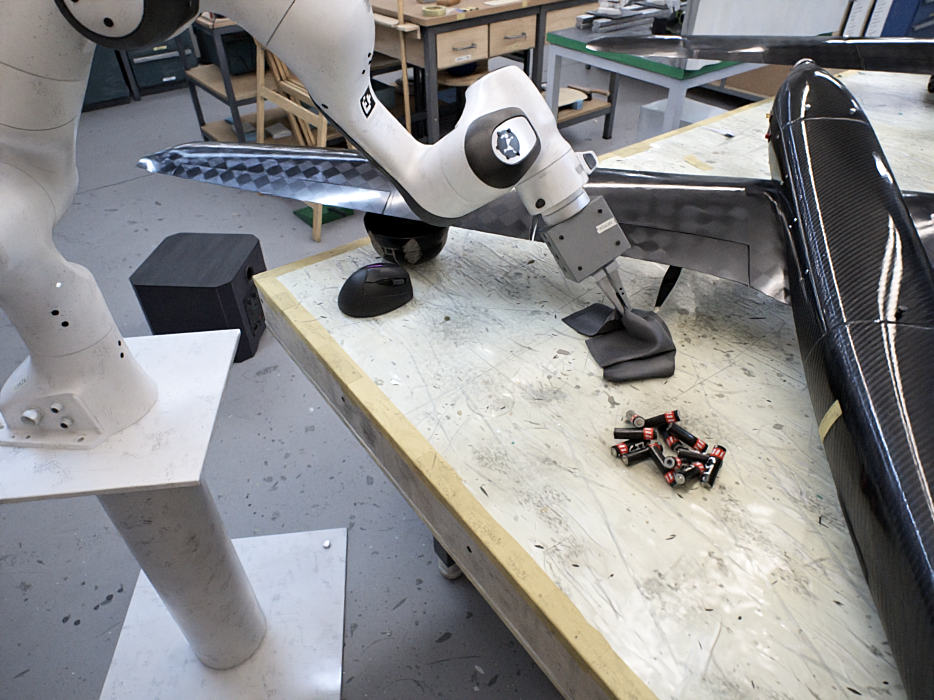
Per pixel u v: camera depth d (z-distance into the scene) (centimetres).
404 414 78.9
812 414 77.4
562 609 58.3
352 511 168.3
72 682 134.9
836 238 76.4
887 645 55.1
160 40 57.3
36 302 75.3
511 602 64.8
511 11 286.5
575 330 91.8
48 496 81.5
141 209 314.3
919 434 55.9
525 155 71.2
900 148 142.6
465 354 87.9
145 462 85.2
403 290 96.2
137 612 145.8
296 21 59.0
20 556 159.5
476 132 69.0
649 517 66.1
